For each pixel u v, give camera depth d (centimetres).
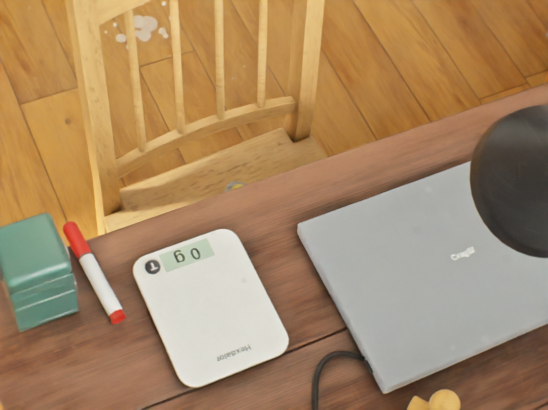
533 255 89.9
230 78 230.2
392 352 115.4
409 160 132.0
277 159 165.4
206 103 226.0
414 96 233.2
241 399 113.2
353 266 120.5
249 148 166.0
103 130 142.3
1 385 111.1
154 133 220.5
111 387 112.3
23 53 227.9
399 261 121.5
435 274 121.1
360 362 116.9
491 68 239.6
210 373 112.4
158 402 112.1
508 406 115.9
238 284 118.3
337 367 116.3
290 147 166.9
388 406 114.5
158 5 239.0
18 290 106.2
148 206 158.5
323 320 119.1
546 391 117.3
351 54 237.3
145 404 111.7
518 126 88.1
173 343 113.7
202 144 220.3
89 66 132.2
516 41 244.8
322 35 239.4
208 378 112.1
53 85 224.3
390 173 130.6
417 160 132.1
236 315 116.3
